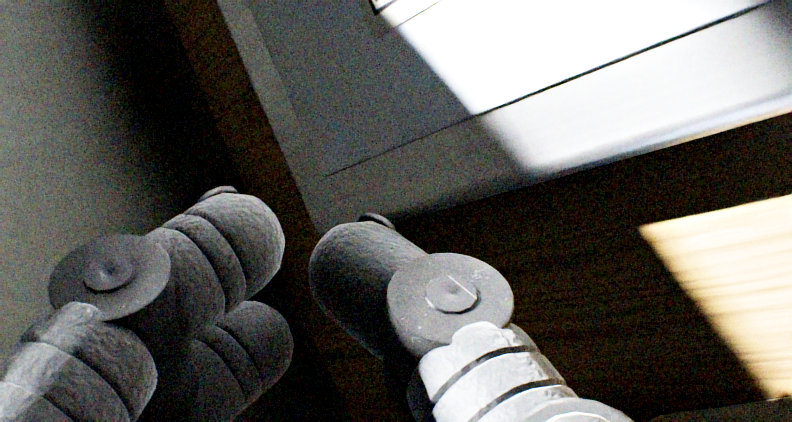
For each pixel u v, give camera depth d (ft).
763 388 0.523
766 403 0.522
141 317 0.334
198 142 1.041
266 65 0.726
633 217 0.561
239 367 0.443
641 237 0.562
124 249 0.365
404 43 0.573
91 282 0.341
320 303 0.461
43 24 0.910
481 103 0.540
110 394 0.309
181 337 0.375
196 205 0.410
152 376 0.340
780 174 0.455
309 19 0.645
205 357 0.435
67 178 0.901
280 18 0.675
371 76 0.616
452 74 0.549
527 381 0.355
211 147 1.054
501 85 0.519
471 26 0.517
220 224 0.390
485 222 0.684
